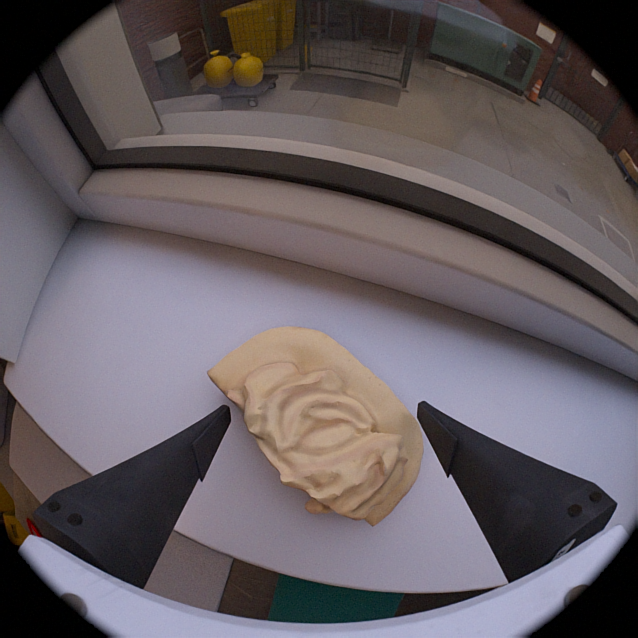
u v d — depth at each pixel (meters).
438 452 0.109
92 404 0.171
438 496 0.155
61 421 0.164
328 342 0.157
